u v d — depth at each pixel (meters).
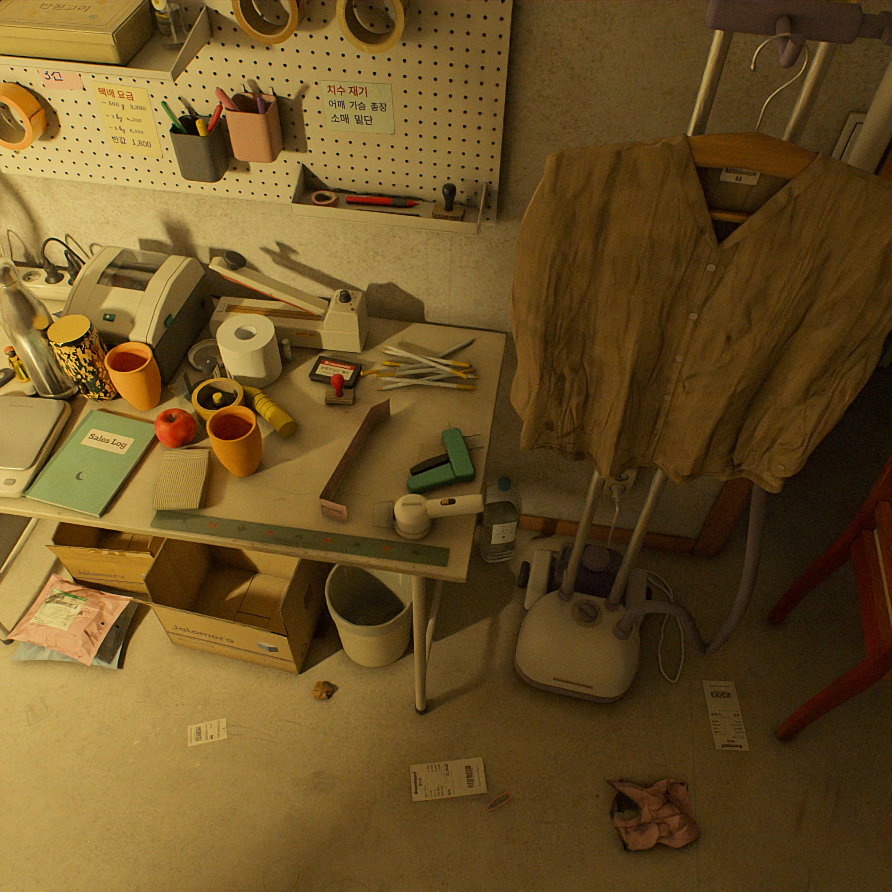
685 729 1.842
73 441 1.407
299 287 1.652
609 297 1.049
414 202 1.397
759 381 1.113
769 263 0.952
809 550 2.169
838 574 2.120
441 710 1.863
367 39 1.162
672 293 1.022
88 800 1.721
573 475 1.988
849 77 1.157
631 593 1.904
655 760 1.795
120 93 1.350
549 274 1.034
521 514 2.153
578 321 1.098
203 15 1.206
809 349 1.040
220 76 1.296
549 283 1.046
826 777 1.777
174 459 1.368
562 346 1.134
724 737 1.831
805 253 0.930
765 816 1.721
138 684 1.893
